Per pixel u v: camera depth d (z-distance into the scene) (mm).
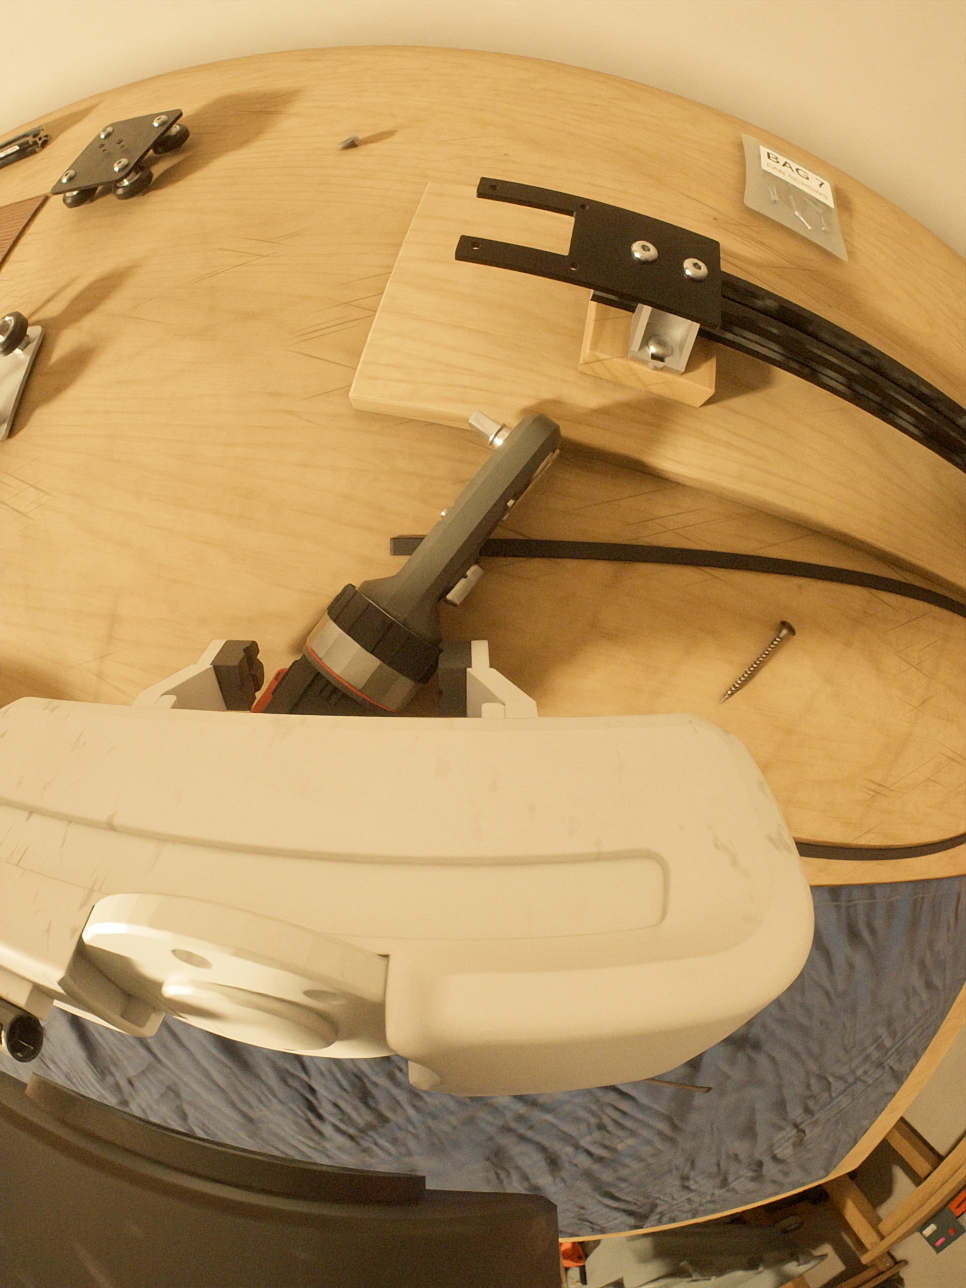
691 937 63
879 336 175
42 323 174
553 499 180
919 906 182
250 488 177
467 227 169
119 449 175
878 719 183
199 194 178
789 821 181
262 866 80
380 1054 79
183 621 175
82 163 149
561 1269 184
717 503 182
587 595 180
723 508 182
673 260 132
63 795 85
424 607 145
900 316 189
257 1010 59
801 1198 1029
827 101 148
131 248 176
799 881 66
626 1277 454
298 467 177
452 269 168
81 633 173
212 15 140
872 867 182
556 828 87
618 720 112
